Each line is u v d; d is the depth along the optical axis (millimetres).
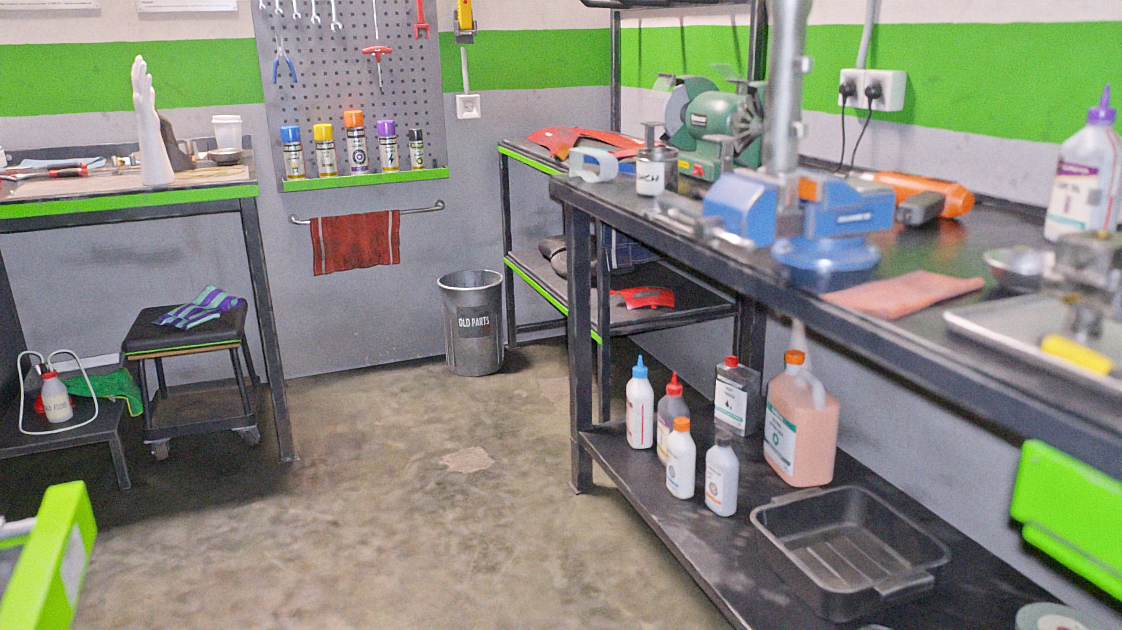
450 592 1907
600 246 2268
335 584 1945
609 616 1817
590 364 2177
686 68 2665
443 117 2976
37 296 2704
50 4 2463
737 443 2140
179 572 2003
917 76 1758
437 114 2965
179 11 2589
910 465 1950
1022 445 1640
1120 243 876
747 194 1163
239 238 2875
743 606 1545
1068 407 776
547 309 3404
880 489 1915
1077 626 1443
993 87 1583
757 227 1160
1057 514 801
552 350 3310
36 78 2513
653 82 2893
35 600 914
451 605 1864
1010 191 1581
